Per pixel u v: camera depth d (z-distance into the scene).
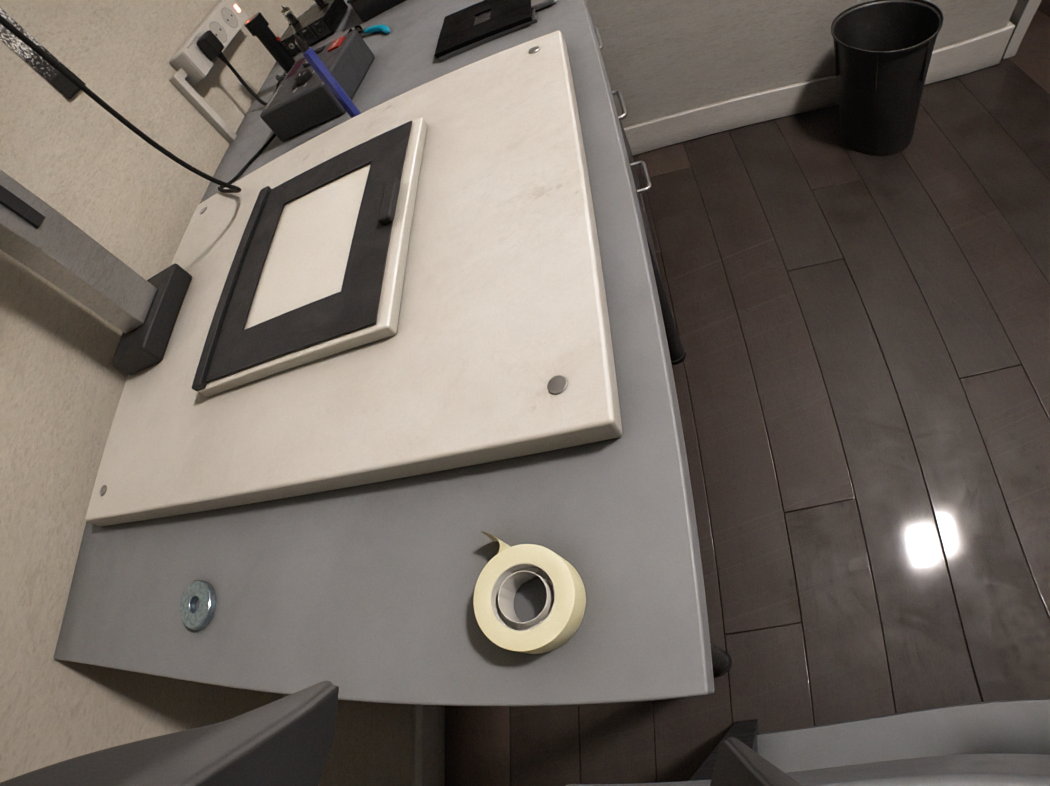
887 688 0.779
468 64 0.603
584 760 0.930
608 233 0.390
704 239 1.347
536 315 0.352
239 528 0.409
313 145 0.617
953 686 0.735
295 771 0.069
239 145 0.807
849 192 1.233
